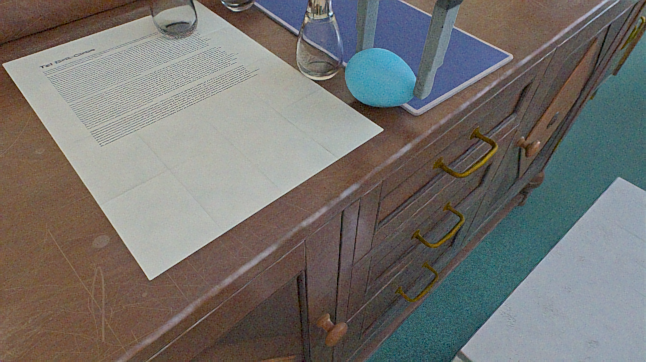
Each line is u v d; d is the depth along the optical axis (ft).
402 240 2.268
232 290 1.068
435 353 3.865
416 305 3.939
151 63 1.660
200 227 1.136
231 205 1.187
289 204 1.193
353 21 1.867
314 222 1.177
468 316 4.101
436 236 2.784
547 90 2.604
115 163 1.295
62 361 0.907
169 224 1.142
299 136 1.380
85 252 1.087
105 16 1.911
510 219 4.883
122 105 1.484
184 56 1.695
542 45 1.761
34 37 1.784
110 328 0.954
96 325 0.959
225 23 1.873
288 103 1.496
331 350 2.539
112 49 1.725
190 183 1.242
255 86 1.563
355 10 1.935
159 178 1.254
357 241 1.765
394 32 1.804
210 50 1.726
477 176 2.722
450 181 2.250
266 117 1.444
